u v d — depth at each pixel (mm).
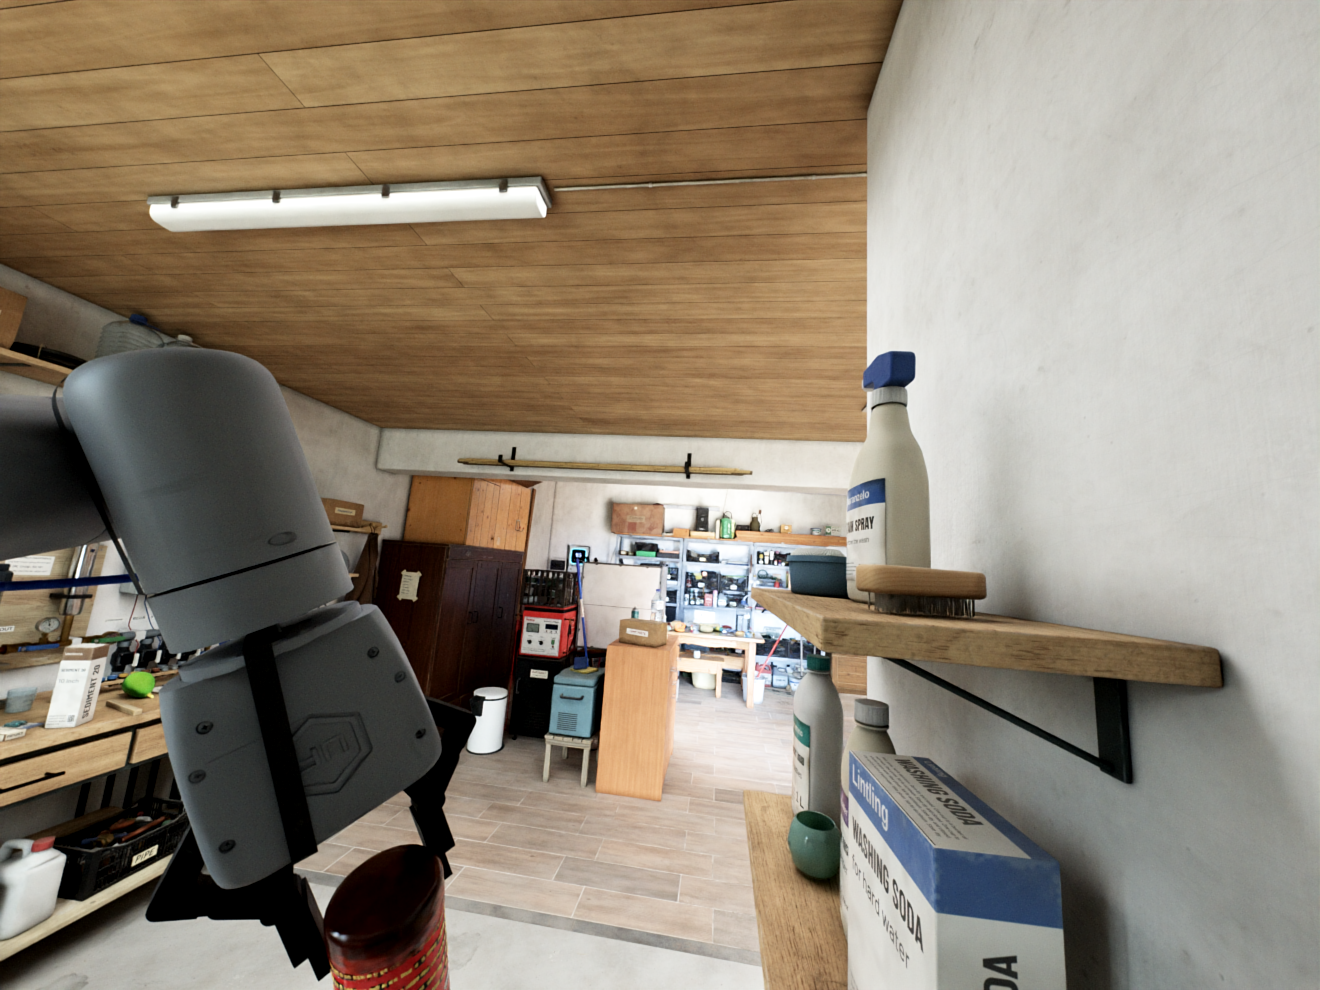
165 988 1527
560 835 2536
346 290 1746
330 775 229
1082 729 323
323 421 3154
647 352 2077
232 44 905
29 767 1451
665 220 1283
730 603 6655
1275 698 213
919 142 663
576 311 1779
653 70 898
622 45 859
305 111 1034
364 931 220
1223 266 245
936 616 334
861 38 821
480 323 1923
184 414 197
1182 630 257
